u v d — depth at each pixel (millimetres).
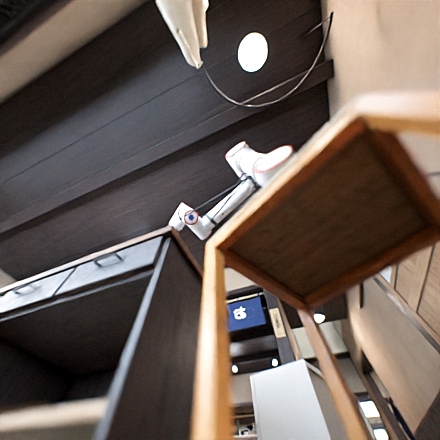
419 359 1791
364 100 333
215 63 1642
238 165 887
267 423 943
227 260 529
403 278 1563
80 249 2825
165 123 1897
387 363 2547
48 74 1695
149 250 624
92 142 2003
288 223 499
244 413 6815
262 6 1455
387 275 1780
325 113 1833
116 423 295
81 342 795
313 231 512
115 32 1542
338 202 464
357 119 338
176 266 645
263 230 512
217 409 240
